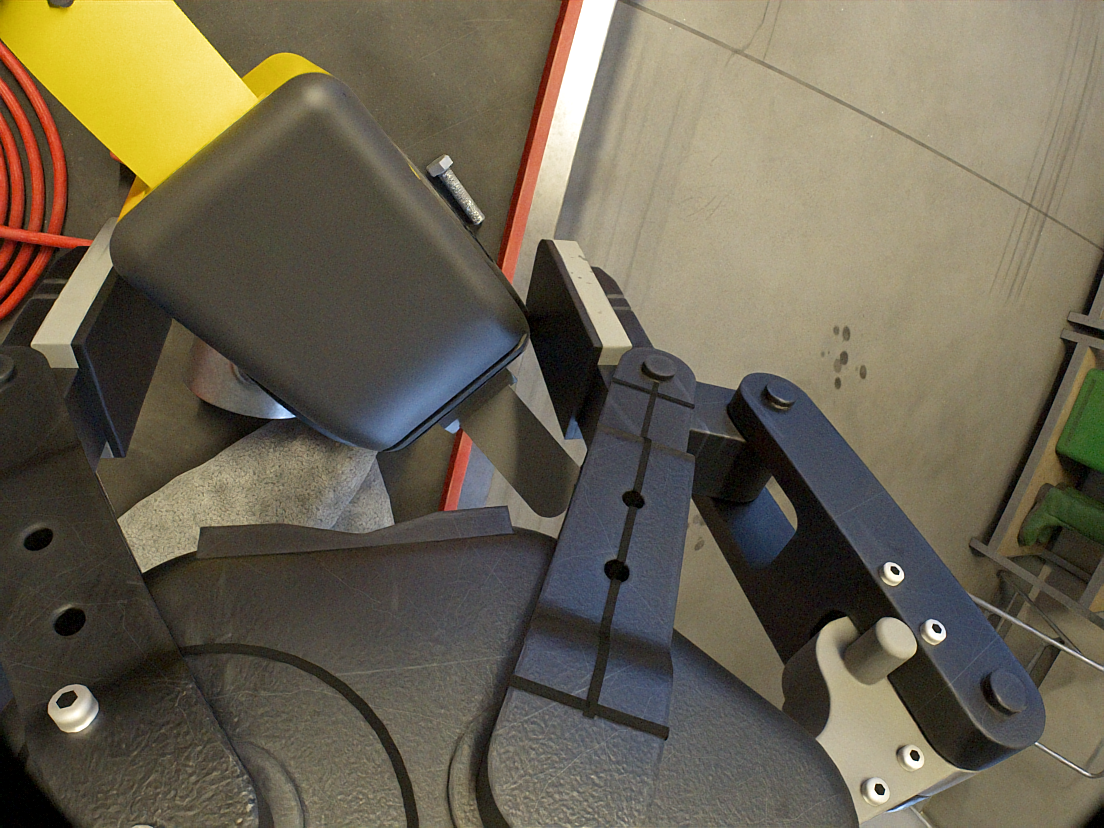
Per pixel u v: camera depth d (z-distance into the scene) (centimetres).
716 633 199.9
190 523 30.2
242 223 7.4
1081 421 216.4
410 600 5.4
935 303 187.9
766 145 147.5
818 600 7.6
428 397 10.5
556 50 31.6
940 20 154.7
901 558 7.0
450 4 29.8
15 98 23.6
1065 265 209.6
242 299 7.9
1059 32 173.3
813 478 7.8
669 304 152.0
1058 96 181.5
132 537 29.8
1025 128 179.7
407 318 9.3
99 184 26.6
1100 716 213.0
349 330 8.9
